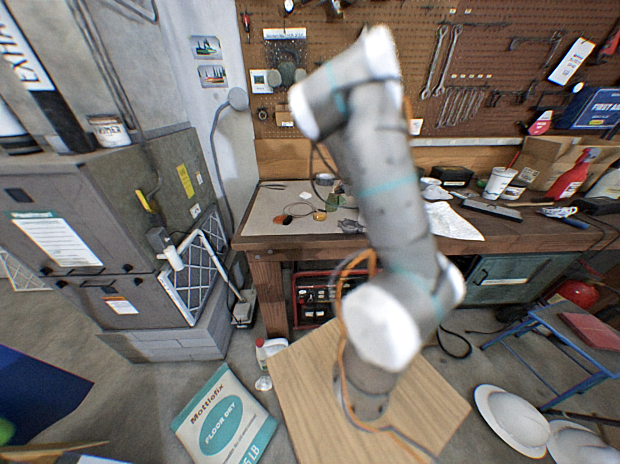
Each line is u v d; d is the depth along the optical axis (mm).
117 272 760
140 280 782
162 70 886
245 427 932
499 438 949
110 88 646
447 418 470
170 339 1062
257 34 923
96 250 691
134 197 694
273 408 1047
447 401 496
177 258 810
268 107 1098
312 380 535
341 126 357
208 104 1098
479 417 1012
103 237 660
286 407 488
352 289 1159
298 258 846
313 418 471
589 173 1075
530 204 989
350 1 827
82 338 1356
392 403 494
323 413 479
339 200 929
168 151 884
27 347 1308
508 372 1176
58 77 624
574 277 1744
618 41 992
